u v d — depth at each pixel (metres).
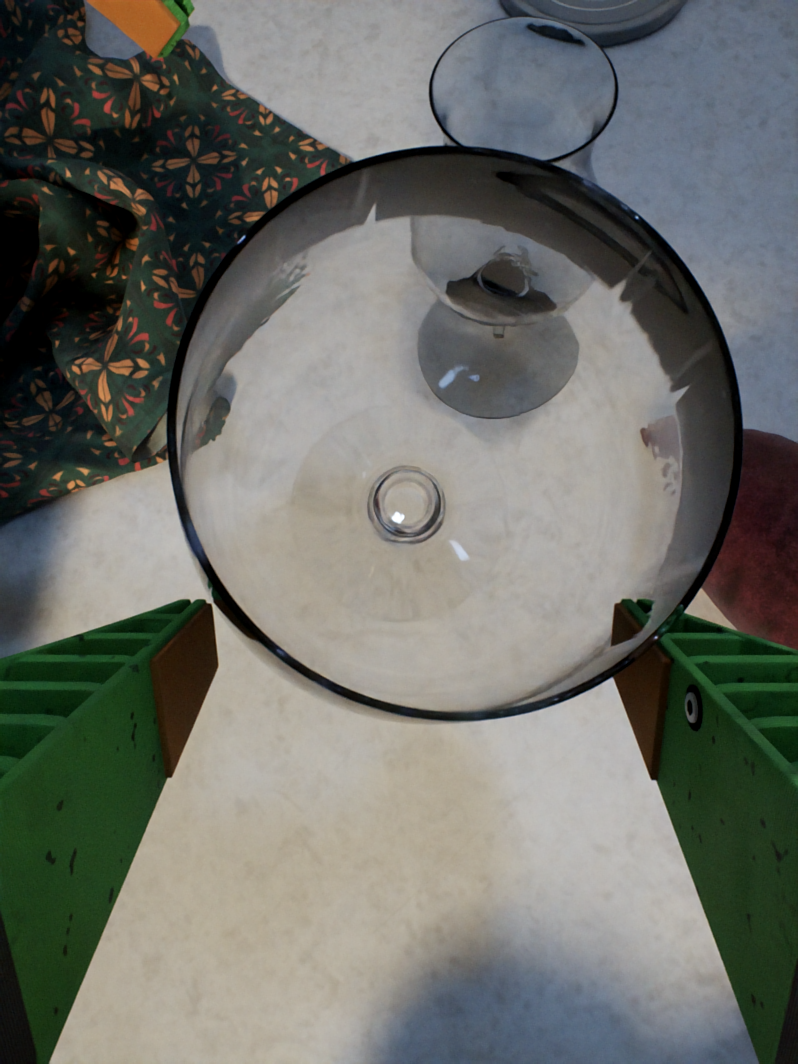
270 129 0.357
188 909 0.266
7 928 0.062
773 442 0.247
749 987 0.070
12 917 0.063
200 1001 0.258
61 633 0.297
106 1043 0.256
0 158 0.310
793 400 0.305
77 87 0.322
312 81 0.365
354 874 0.266
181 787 0.278
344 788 0.274
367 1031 0.252
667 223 0.331
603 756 0.272
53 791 0.070
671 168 0.339
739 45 0.356
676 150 0.341
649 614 0.110
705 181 0.336
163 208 0.348
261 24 0.377
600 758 0.272
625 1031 0.248
